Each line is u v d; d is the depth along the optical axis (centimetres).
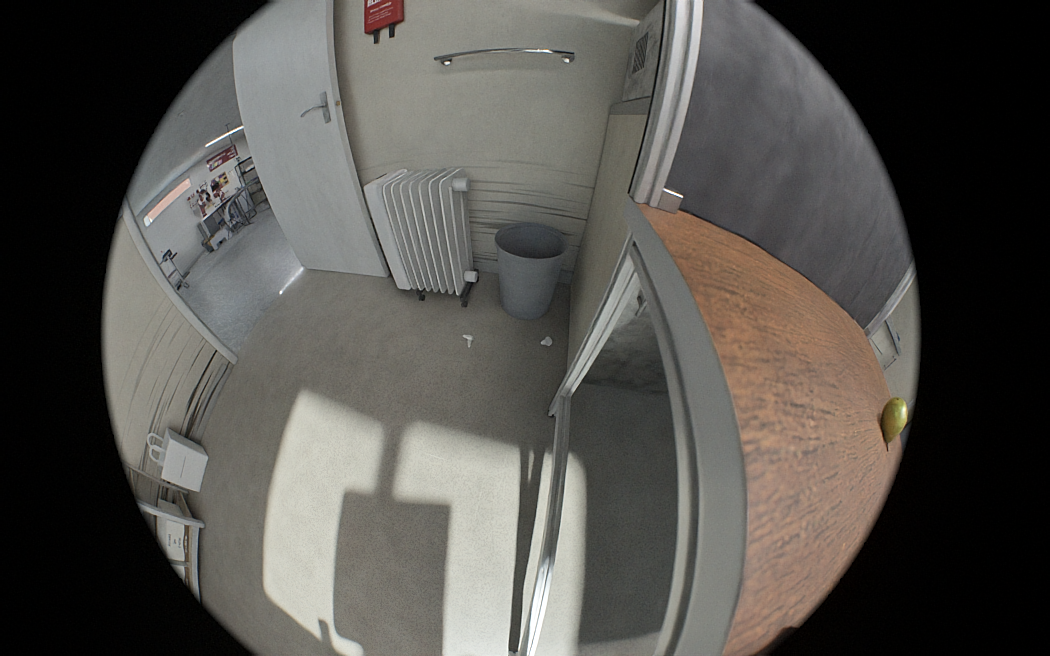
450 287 103.2
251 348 89.3
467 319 107.3
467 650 26.5
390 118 65.6
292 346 92.9
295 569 31.7
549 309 112.9
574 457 71.2
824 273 17.7
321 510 50.9
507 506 61.1
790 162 10.8
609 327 38.1
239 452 52.8
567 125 63.4
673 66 8.7
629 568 45.2
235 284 132.8
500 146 74.8
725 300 12.3
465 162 82.2
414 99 59.2
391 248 88.2
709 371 9.9
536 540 54.2
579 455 71.6
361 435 71.4
